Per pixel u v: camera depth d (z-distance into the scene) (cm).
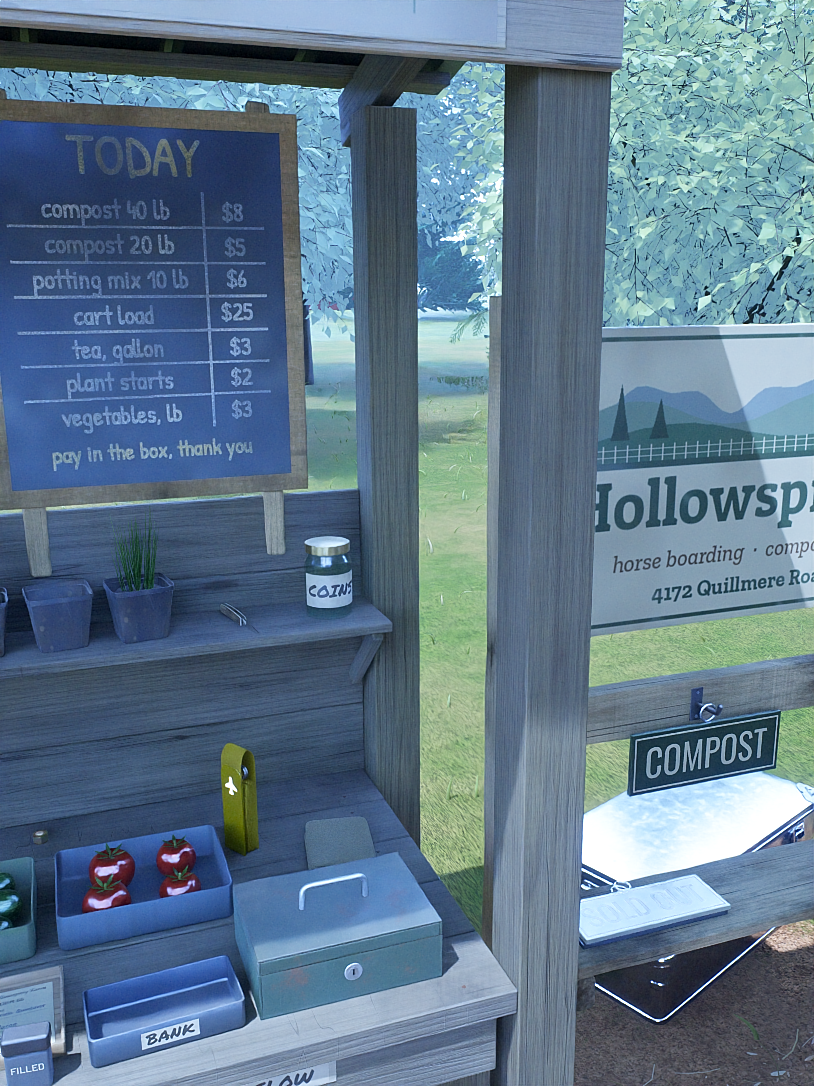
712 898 182.8
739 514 167.6
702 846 258.7
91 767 175.3
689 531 165.0
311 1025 125.2
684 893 184.4
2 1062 118.0
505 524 122.7
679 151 1074.3
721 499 165.7
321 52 169.7
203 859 162.4
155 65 161.3
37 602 151.4
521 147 110.1
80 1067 118.7
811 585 176.3
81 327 157.4
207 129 157.1
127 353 160.5
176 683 177.2
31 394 157.1
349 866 144.7
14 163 149.2
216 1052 120.8
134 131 153.7
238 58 165.1
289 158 162.3
